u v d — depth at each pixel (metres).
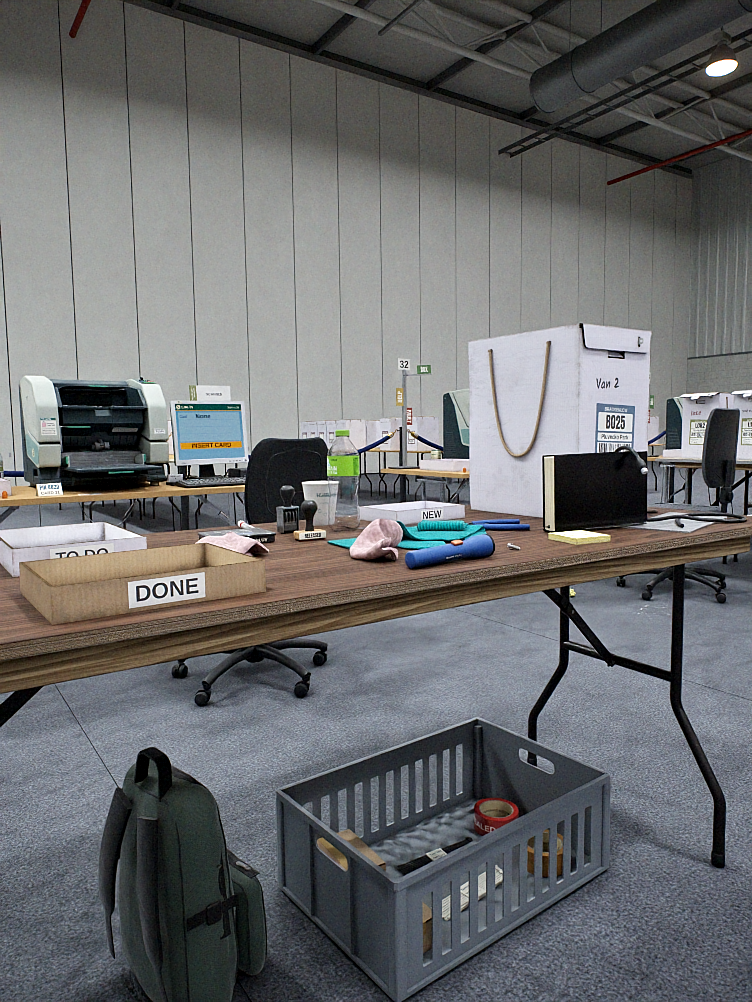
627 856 1.597
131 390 3.299
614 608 3.807
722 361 21.755
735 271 21.249
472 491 1.793
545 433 1.586
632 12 13.770
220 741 2.225
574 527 1.371
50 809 1.833
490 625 3.508
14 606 0.834
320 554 1.163
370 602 0.950
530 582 1.116
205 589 0.848
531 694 2.584
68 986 1.242
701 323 22.285
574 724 2.316
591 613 3.710
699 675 2.759
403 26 12.498
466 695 2.583
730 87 16.574
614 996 1.204
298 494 2.532
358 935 1.271
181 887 1.096
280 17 13.774
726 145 18.083
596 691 2.605
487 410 1.729
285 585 0.929
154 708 2.501
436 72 15.967
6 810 1.831
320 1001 1.202
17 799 1.886
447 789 1.907
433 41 12.902
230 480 3.256
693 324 22.511
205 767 2.052
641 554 1.267
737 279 21.250
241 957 1.215
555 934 1.353
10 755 2.147
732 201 21.227
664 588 4.266
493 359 1.700
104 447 3.145
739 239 21.124
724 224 21.474
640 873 1.536
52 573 0.921
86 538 1.297
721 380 21.819
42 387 2.970
